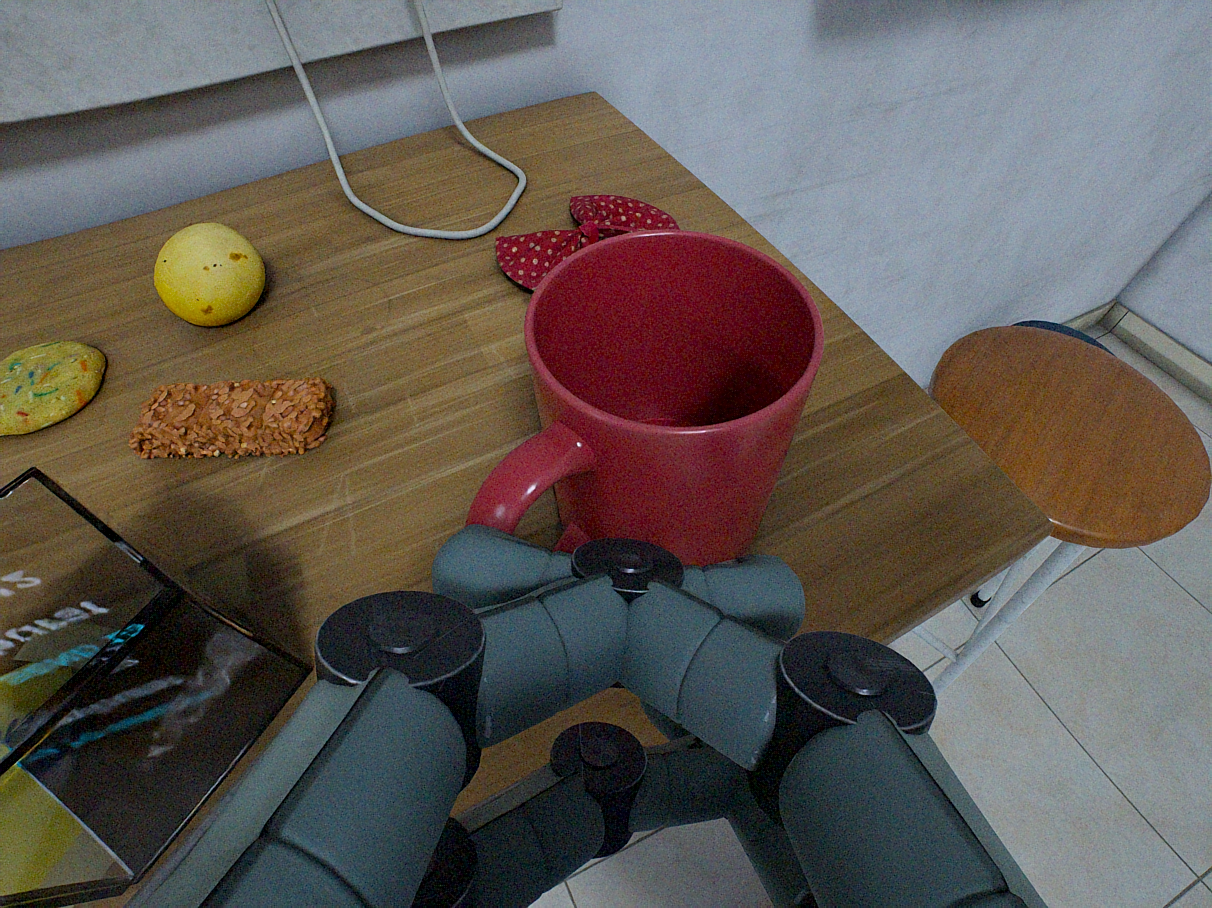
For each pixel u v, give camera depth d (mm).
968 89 664
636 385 238
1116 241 1221
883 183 729
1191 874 849
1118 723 973
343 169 400
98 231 367
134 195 380
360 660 55
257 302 316
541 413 168
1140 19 706
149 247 353
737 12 475
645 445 140
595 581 76
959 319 1144
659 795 92
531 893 76
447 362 284
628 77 481
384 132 428
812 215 718
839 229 762
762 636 68
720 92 530
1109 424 601
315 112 348
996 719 985
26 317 316
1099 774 927
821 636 69
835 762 52
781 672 62
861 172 696
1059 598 1112
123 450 257
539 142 411
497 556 83
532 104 464
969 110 693
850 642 68
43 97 305
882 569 217
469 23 372
